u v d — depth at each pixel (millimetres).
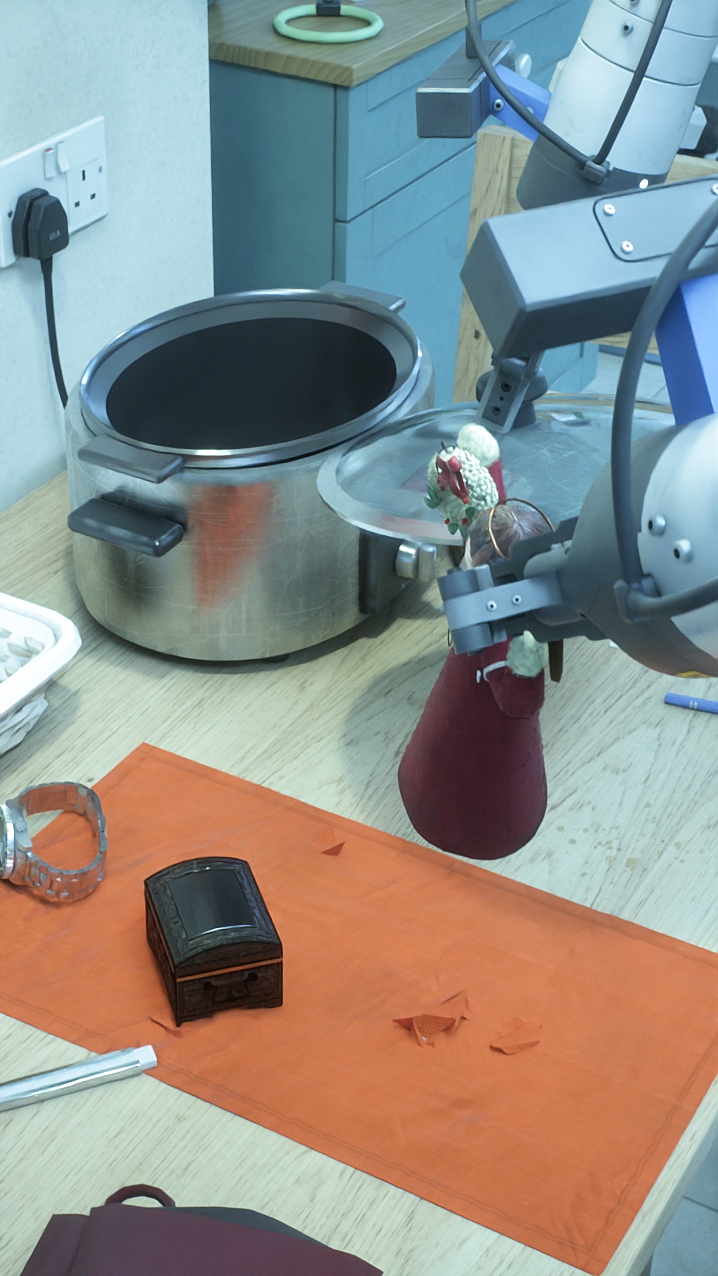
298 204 2440
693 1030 1140
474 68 1070
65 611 1505
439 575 1560
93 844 1271
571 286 519
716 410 536
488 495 717
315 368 1592
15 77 1536
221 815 1299
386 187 2484
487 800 774
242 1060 1113
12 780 1327
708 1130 1081
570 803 1318
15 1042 1123
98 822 1263
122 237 1726
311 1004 1152
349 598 1445
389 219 2517
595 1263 1000
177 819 1294
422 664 1454
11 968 1173
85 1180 1040
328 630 1446
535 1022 1136
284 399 1609
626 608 536
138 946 1191
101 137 1642
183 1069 1106
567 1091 1098
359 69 2313
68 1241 970
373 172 2446
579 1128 1076
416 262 2637
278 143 2413
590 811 1311
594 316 531
